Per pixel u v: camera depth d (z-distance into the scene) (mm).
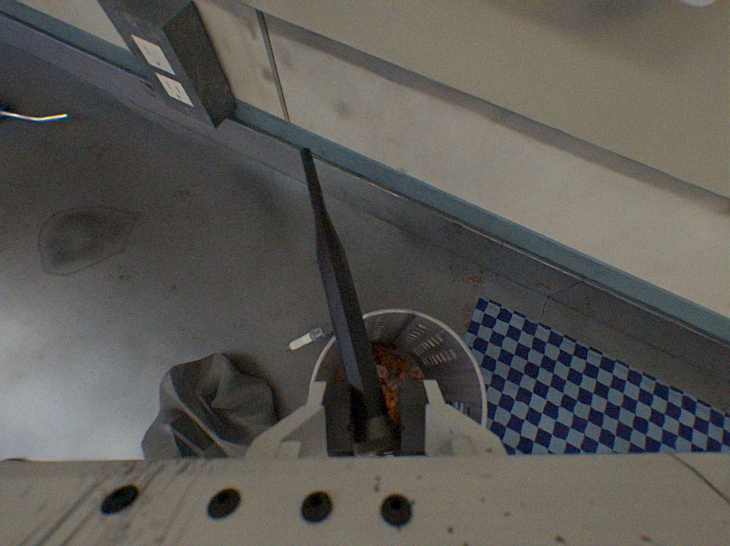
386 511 58
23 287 399
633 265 321
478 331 405
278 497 62
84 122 492
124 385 365
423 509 60
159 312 396
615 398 384
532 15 166
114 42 412
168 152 480
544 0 159
